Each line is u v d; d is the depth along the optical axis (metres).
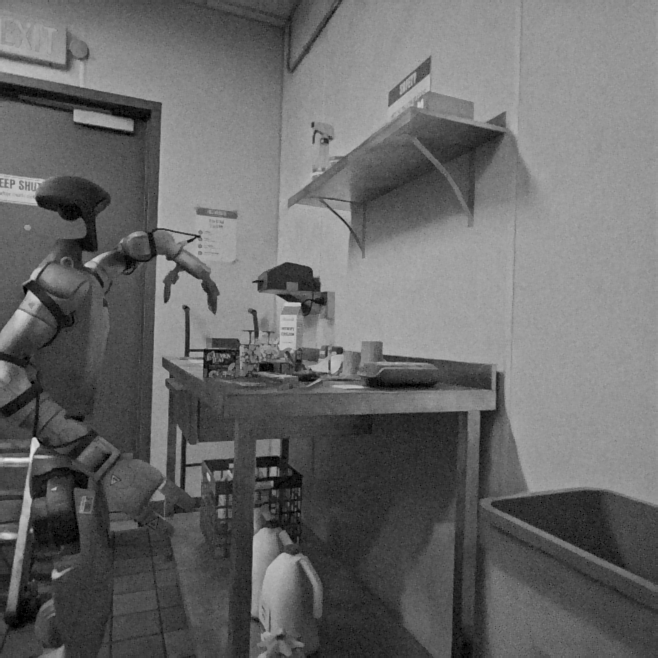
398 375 1.172
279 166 2.904
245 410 0.946
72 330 0.967
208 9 2.747
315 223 2.350
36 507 0.910
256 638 1.365
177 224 2.695
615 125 0.925
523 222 1.130
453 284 1.361
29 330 0.857
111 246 2.668
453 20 1.398
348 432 1.569
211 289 1.209
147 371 2.643
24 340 0.853
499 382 1.185
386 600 1.639
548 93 1.075
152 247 1.158
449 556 1.341
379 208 1.768
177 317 2.699
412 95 1.579
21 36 2.374
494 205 1.220
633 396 0.877
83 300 0.972
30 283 0.869
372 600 1.581
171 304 2.687
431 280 1.458
